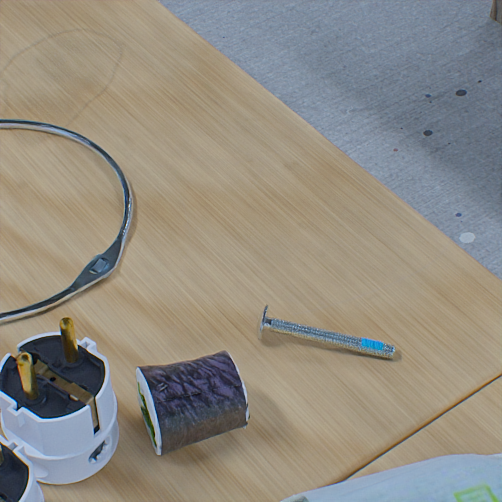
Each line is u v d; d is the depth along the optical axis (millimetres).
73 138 521
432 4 2177
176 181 505
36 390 376
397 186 1829
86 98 546
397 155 1880
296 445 409
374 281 463
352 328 446
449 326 447
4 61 566
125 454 407
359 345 434
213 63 564
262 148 520
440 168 1858
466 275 465
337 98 1983
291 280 464
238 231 483
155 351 439
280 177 506
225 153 518
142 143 523
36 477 396
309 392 425
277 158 515
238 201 496
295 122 532
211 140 524
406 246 477
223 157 516
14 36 580
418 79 2018
